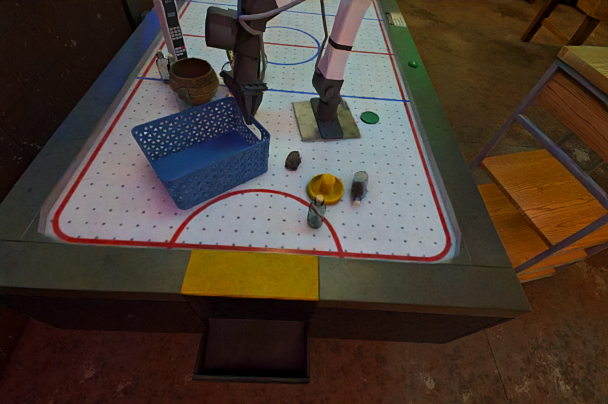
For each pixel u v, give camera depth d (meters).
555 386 1.227
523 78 2.757
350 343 1.260
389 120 0.929
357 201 0.689
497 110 2.403
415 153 0.846
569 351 1.316
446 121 0.912
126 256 0.569
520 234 1.359
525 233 1.365
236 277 0.557
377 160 0.817
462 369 1.238
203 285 0.543
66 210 0.644
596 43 3.502
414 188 0.765
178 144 0.791
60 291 0.534
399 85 1.055
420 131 0.902
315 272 0.575
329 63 0.723
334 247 0.641
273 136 0.841
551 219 1.140
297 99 0.957
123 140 0.783
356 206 0.714
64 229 0.617
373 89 1.027
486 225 0.684
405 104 0.988
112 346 1.185
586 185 0.909
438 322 0.659
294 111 0.918
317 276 0.571
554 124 2.353
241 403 1.108
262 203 0.697
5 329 1.109
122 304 0.597
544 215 1.149
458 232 0.675
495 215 1.414
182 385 1.126
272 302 0.569
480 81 2.658
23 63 1.108
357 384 1.174
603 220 0.879
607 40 3.639
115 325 0.758
